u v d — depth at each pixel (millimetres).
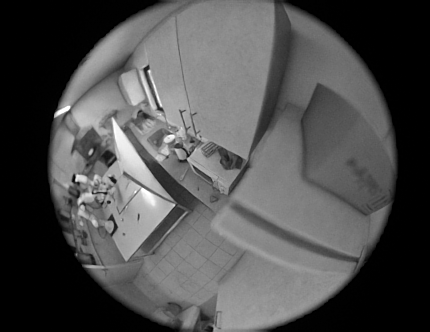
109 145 1513
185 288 771
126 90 975
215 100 360
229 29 111
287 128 279
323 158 124
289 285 206
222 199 939
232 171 806
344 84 137
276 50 134
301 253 99
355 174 81
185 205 1735
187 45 194
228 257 1212
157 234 1369
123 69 1009
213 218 1613
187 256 1196
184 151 1103
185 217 1607
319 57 139
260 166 200
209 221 1582
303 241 119
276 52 141
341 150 87
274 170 194
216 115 422
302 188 168
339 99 79
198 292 743
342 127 79
